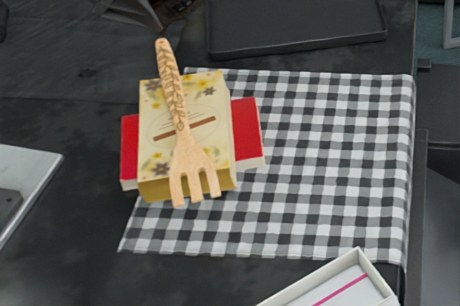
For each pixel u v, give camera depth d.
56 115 1.076
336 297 0.820
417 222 1.170
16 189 0.976
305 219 0.951
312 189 0.982
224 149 0.955
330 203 0.967
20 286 0.898
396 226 0.940
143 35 1.185
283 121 1.062
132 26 1.198
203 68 1.135
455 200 1.315
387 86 1.106
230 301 0.878
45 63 1.143
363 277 0.834
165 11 1.073
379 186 0.984
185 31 1.192
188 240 0.933
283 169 1.005
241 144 1.014
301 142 1.036
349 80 1.116
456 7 2.896
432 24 2.832
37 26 1.199
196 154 0.940
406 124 1.055
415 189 1.213
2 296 0.891
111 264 0.914
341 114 1.070
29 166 1.000
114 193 0.984
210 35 1.177
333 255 0.916
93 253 0.925
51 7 1.229
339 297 0.819
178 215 0.958
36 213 0.965
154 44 1.171
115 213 0.963
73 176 1.003
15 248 0.932
